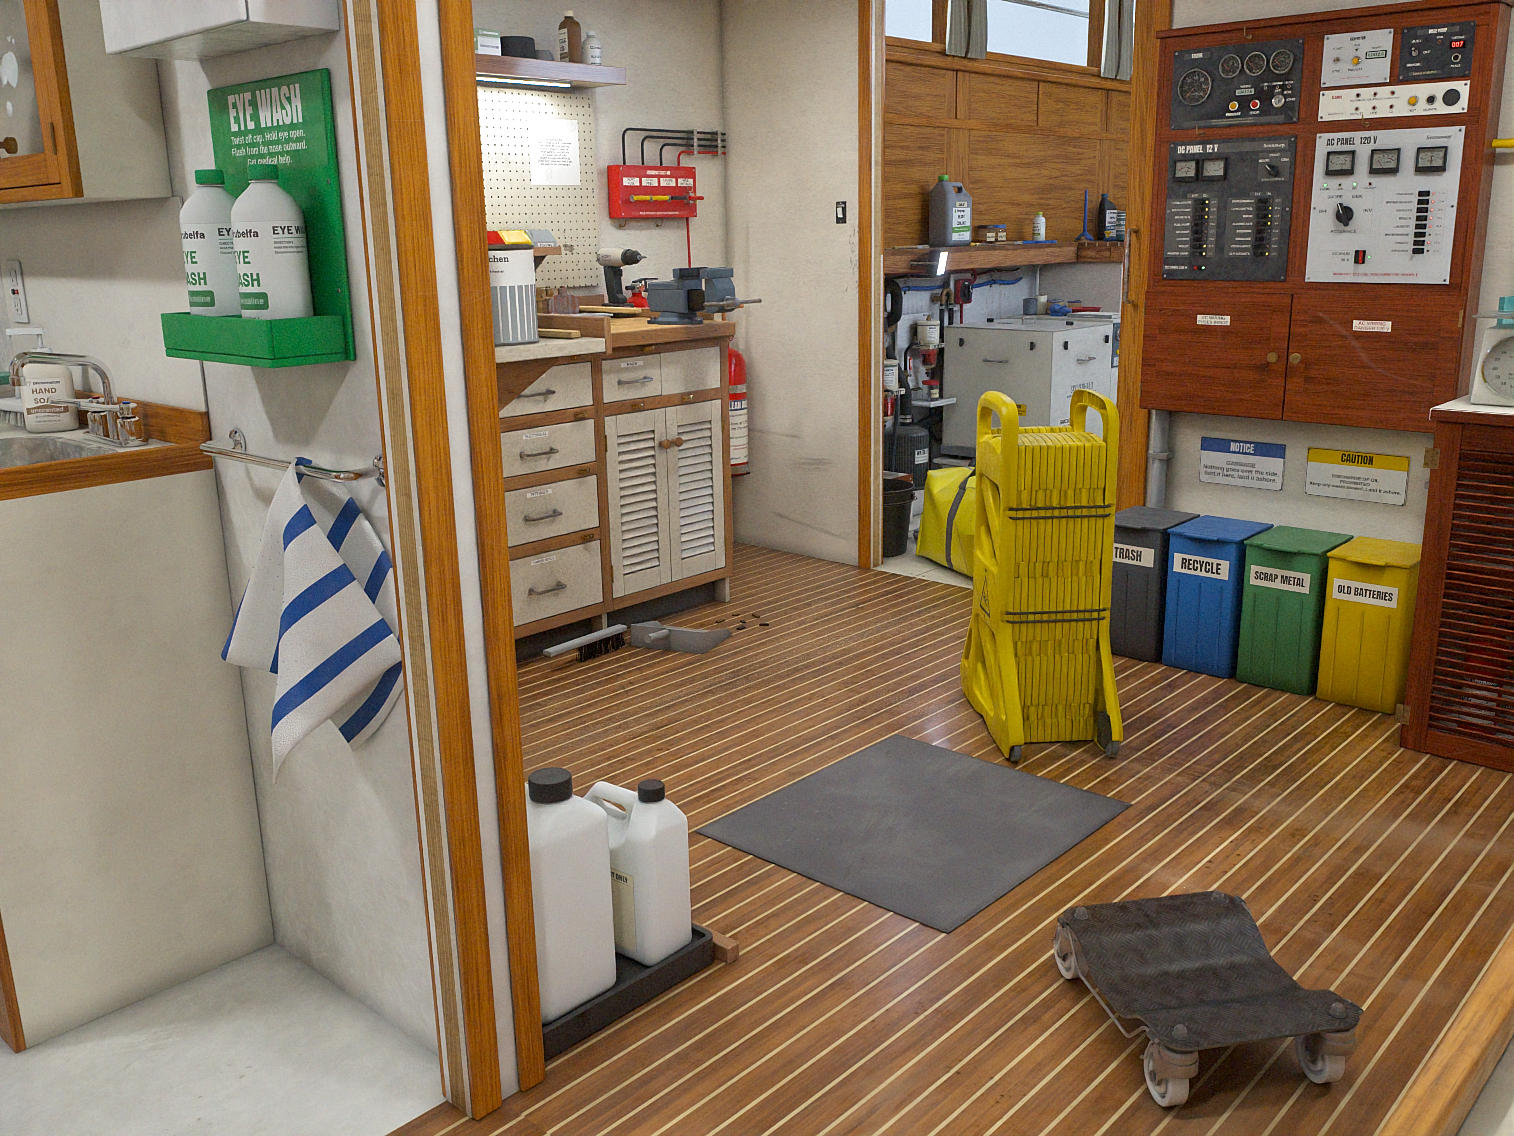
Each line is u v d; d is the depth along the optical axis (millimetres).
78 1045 1968
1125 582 3586
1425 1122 383
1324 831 2582
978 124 5819
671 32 4430
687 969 2113
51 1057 1940
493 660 1682
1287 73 3250
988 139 5908
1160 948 1988
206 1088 1864
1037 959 2155
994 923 2269
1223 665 3441
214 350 1712
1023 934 2232
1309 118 3240
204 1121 1794
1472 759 2877
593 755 3029
